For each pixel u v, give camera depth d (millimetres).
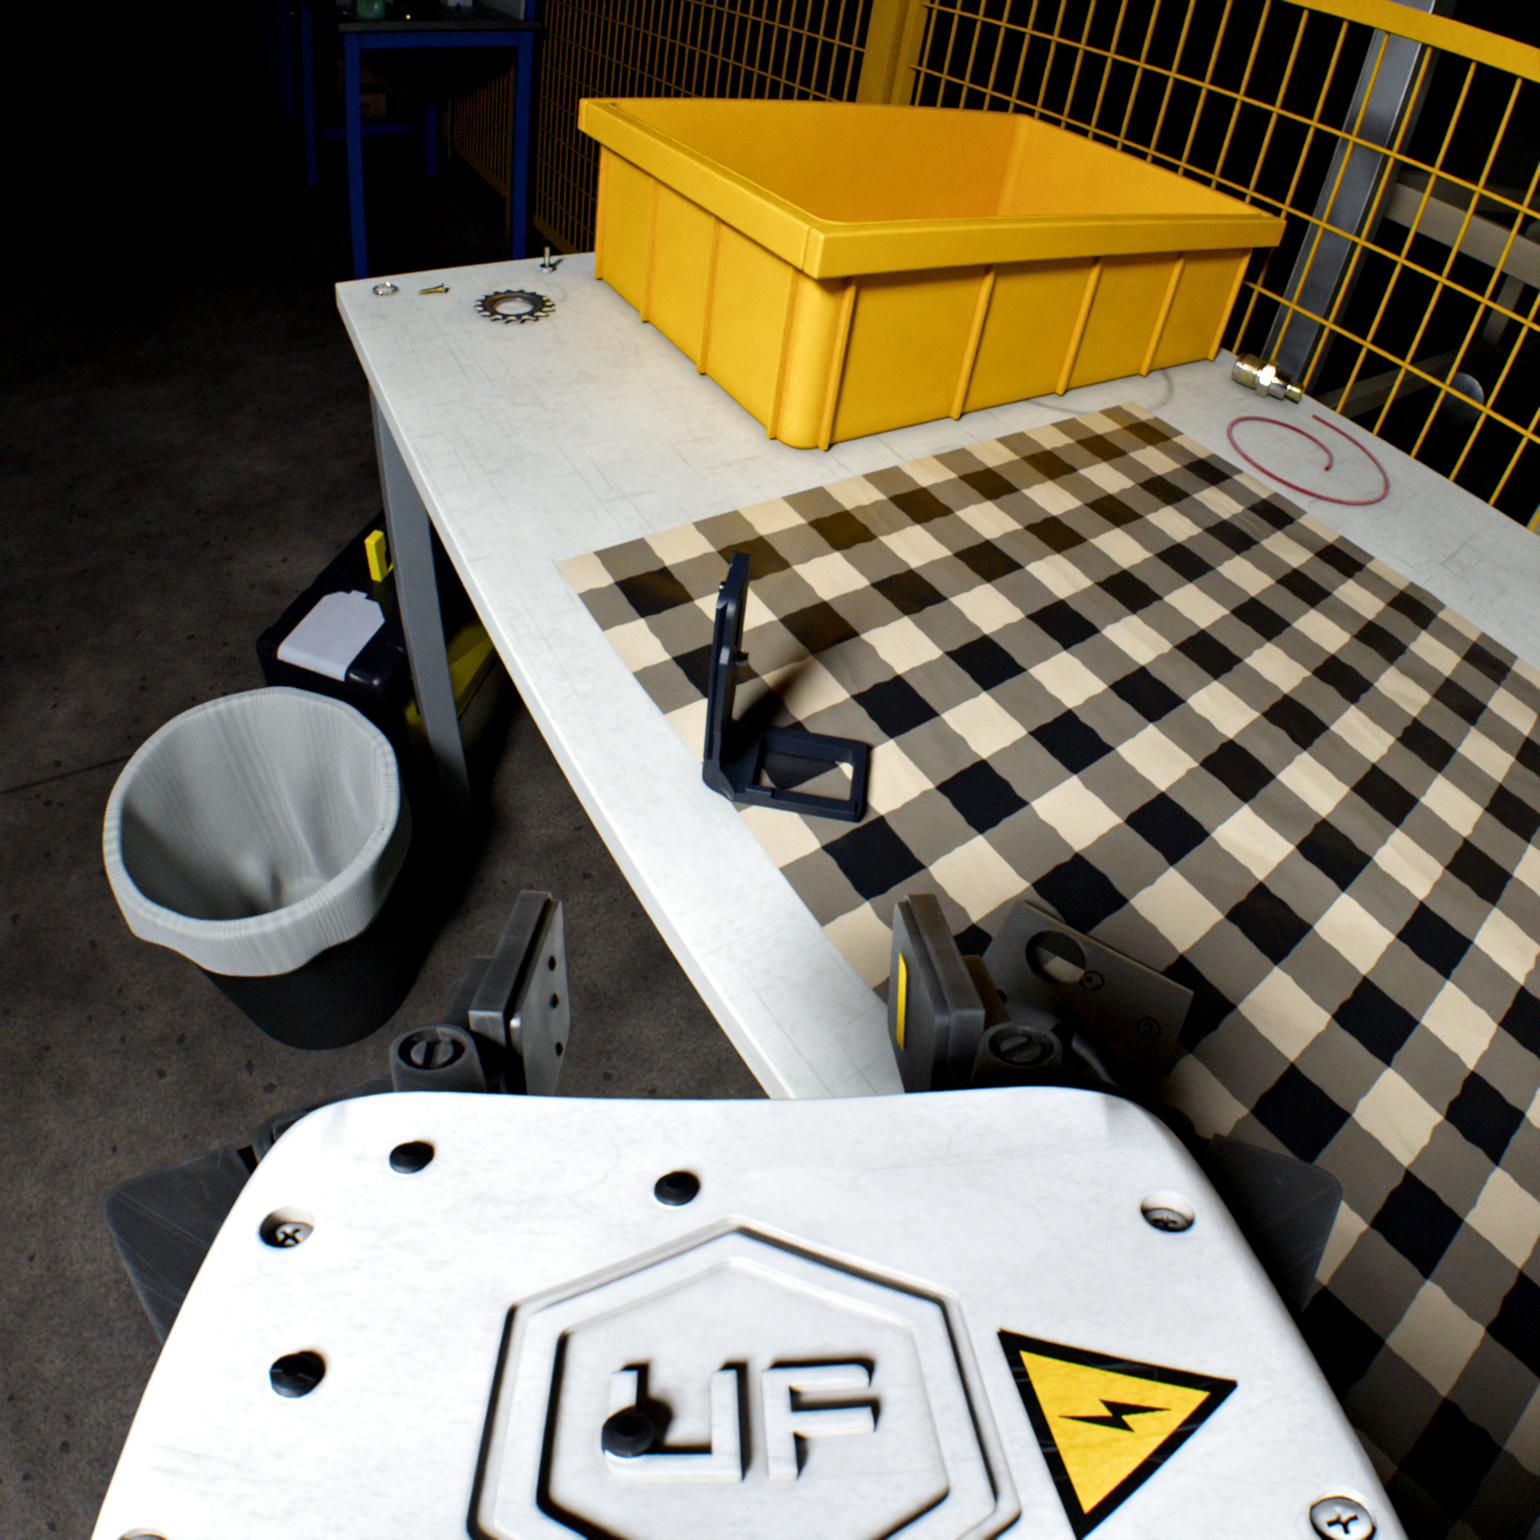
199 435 1775
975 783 426
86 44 5680
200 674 1259
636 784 391
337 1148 70
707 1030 1000
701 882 356
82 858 944
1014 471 686
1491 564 706
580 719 416
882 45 1388
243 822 905
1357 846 423
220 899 872
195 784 839
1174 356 919
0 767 1002
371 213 3072
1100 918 370
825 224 567
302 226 2877
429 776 1222
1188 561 623
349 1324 50
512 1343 52
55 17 4055
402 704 1117
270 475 1715
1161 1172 77
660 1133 80
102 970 836
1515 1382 199
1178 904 381
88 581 1348
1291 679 531
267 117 4085
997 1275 64
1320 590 622
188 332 2137
